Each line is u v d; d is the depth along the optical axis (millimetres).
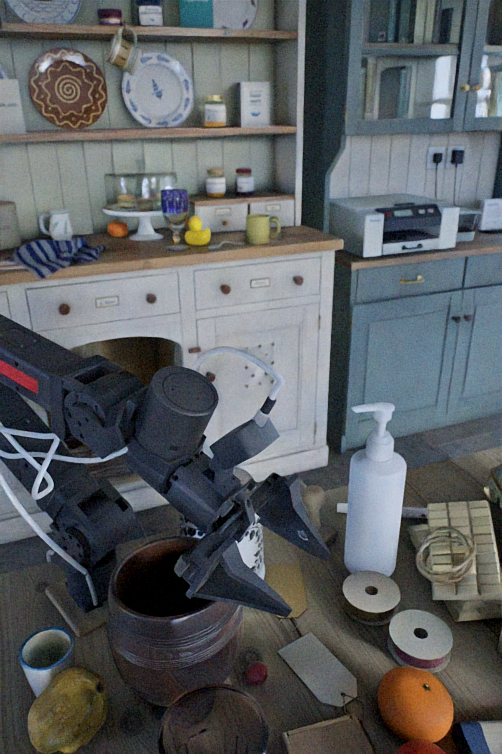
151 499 2137
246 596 509
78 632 679
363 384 2352
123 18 1940
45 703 547
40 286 1726
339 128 2069
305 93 2246
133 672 520
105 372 605
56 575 776
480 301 2413
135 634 506
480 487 940
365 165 2459
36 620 708
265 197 2153
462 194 2691
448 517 794
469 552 718
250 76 2156
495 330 2500
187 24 1883
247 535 704
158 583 616
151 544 590
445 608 716
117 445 544
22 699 613
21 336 638
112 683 629
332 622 699
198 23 1885
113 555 708
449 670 637
